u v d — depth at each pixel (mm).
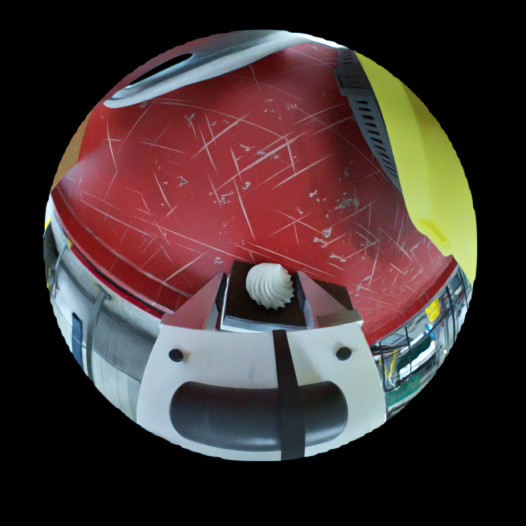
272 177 106
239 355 55
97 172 88
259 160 99
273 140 91
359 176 101
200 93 67
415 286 194
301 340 60
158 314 1667
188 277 169
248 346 59
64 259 1411
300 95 69
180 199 115
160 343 55
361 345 52
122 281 140
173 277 170
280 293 116
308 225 129
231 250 145
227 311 112
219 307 108
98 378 720
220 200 117
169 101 66
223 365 50
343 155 93
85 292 1906
